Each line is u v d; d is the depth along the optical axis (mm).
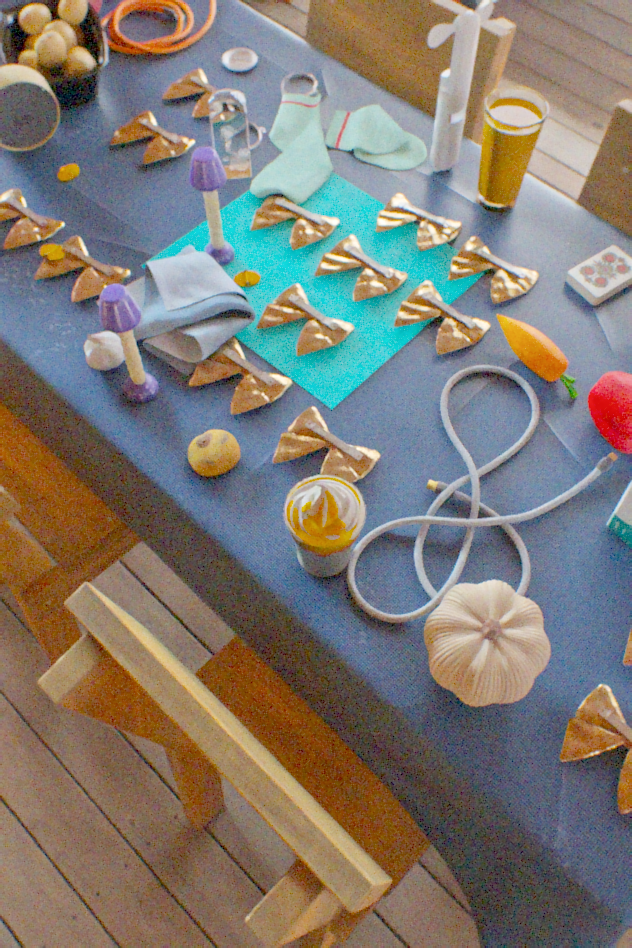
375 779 1154
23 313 1153
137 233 1235
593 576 966
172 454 1041
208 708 786
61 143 1334
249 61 1437
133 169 1305
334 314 1159
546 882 874
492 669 807
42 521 1349
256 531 988
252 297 1173
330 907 909
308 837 731
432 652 837
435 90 1442
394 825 1124
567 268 1208
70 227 1240
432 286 1175
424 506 1010
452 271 1188
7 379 1239
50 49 1342
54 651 1513
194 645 1732
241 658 1238
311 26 1548
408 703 888
